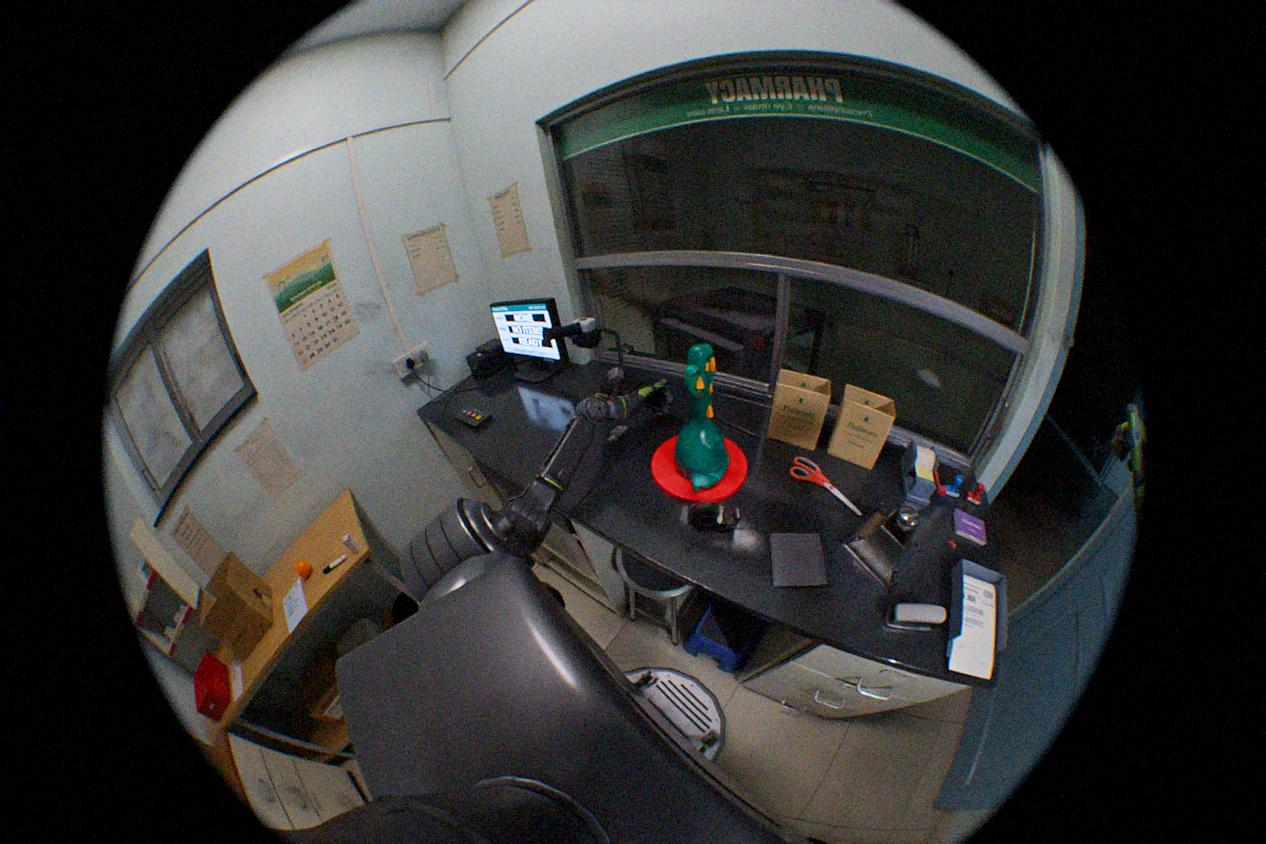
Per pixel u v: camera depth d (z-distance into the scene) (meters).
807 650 0.451
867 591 0.390
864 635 0.334
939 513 0.444
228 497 0.452
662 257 0.790
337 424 0.890
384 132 0.485
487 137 0.690
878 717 0.622
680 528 0.580
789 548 0.486
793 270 0.598
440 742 0.075
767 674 0.653
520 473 0.768
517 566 0.154
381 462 1.111
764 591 0.448
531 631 0.123
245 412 0.503
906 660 0.267
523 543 0.340
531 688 0.101
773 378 0.832
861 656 0.319
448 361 1.266
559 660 0.111
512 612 0.131
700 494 0.619
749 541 0.530
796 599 0.422
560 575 1.522
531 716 0.091
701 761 0.102
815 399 0.595
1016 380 0.286
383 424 1.080
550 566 1.480
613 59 0.339
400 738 0.072
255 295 0.408
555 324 0.977
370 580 1.131
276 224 0.351
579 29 0.256
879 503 0.518
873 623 0.343
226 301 0.295
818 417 0.615
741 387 0.938
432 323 1.131
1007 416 0.338
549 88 0.468
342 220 0.590
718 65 0.287
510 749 0.078
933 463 0.471
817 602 0.407
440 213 0.923
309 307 0.638
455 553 0.200
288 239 0.432
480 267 1.211
